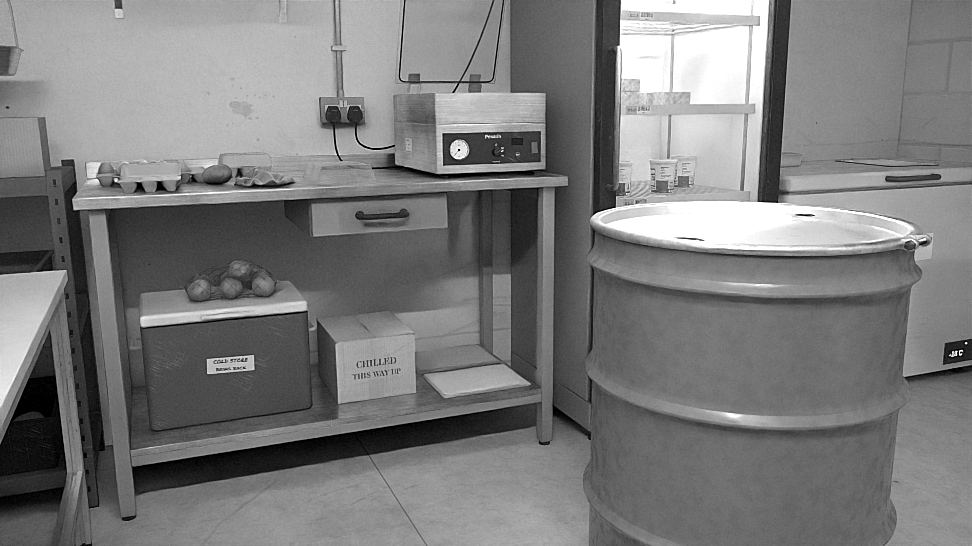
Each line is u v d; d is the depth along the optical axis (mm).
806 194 2810
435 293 3054
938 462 2537
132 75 2534
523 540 2103
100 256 2067
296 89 2728
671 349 1467
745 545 1474
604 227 1572
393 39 2820
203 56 2601
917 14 3648
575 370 2691
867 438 1470
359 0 2753
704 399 1448
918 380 3278
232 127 2673
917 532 2128
